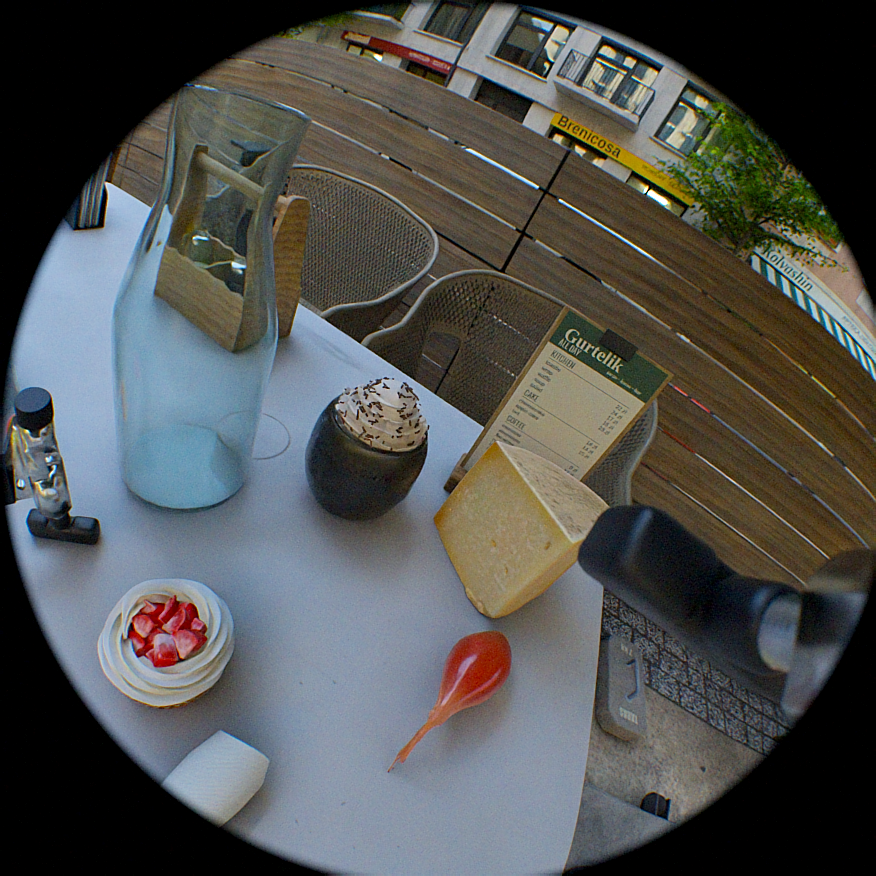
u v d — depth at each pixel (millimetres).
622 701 1064
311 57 1072
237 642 221
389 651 261
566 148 966
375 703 232
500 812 211
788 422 1028
